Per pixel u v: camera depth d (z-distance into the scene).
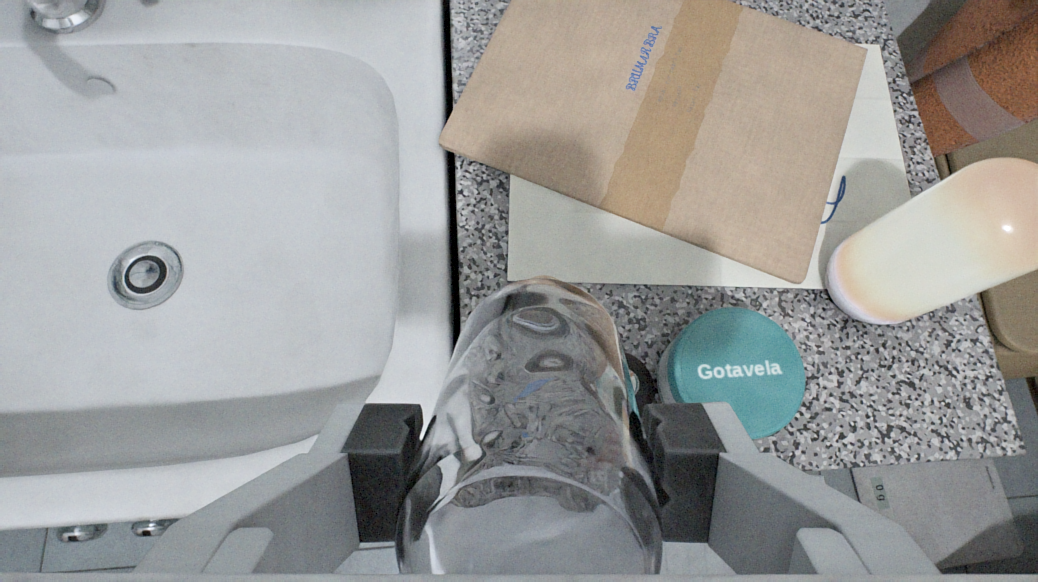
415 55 0.444
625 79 0.439
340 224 0.541
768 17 0.464
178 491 0.341
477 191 0.411
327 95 0.496
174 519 0.470
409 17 0.454
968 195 0.277
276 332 0.511
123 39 0.438
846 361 0.385
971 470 1.168
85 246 0.528
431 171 0.414
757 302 0.395
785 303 0.395
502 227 0.403
